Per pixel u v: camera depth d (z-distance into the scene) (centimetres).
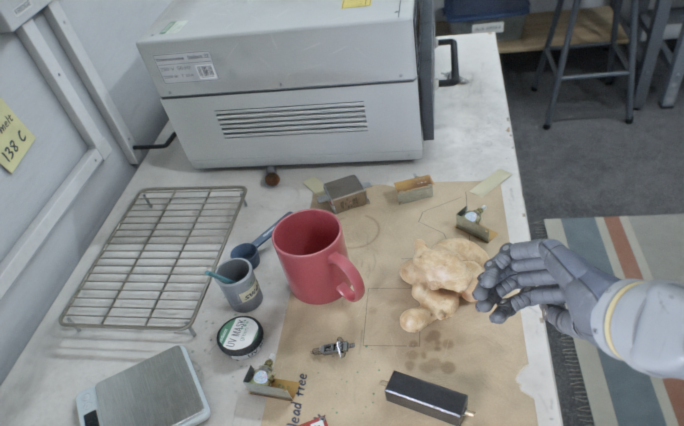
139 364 62.1
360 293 61.9
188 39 73.0
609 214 173.0
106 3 91.3
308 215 66.4
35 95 74.9
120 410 58.0
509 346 58.8
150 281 69.5
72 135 82.1
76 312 72.2
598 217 172.3
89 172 83.2
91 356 66.4
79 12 84.5
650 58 194.3
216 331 66.4
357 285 60.8
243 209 82.8
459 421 51.9
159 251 73.6
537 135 208.3
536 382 55.5
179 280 73.7
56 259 77.9
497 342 59.4
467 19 217.0
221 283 63.8
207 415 57.1
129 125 96.8
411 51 70.4
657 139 196.2
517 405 53.9
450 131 89.6
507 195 76.4
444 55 108.9
